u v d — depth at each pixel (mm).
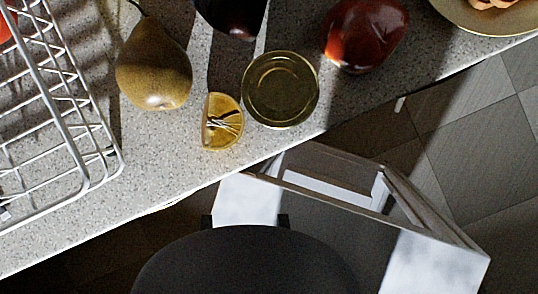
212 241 140
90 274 1557
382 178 1267
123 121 545
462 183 1418
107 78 541
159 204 554
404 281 599
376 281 602
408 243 592
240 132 515
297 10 514
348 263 602
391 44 466
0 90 553
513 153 1395
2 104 555
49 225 568
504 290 1445
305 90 424
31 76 548
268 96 427
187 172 546
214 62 528
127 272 1544
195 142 541
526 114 1378
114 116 545
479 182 1413
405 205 929
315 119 526
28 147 559
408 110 1406
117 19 532
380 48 463
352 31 458
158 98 471
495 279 1444
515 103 1378
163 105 492
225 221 609
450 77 611
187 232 1510
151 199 554
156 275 135
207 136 503
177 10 525
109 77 540
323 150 1302
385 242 595
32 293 1583
